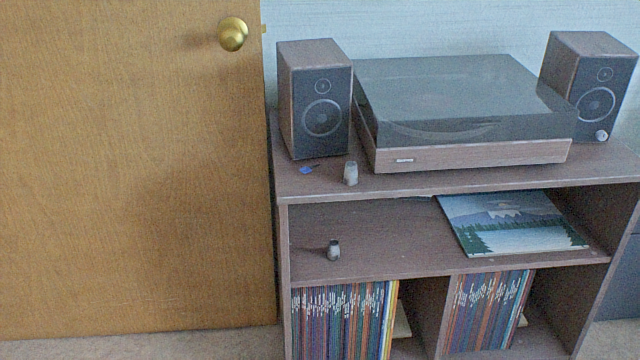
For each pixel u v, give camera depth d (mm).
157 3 1071
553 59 1235
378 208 1437
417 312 1560
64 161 1257
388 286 1301
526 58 1427
